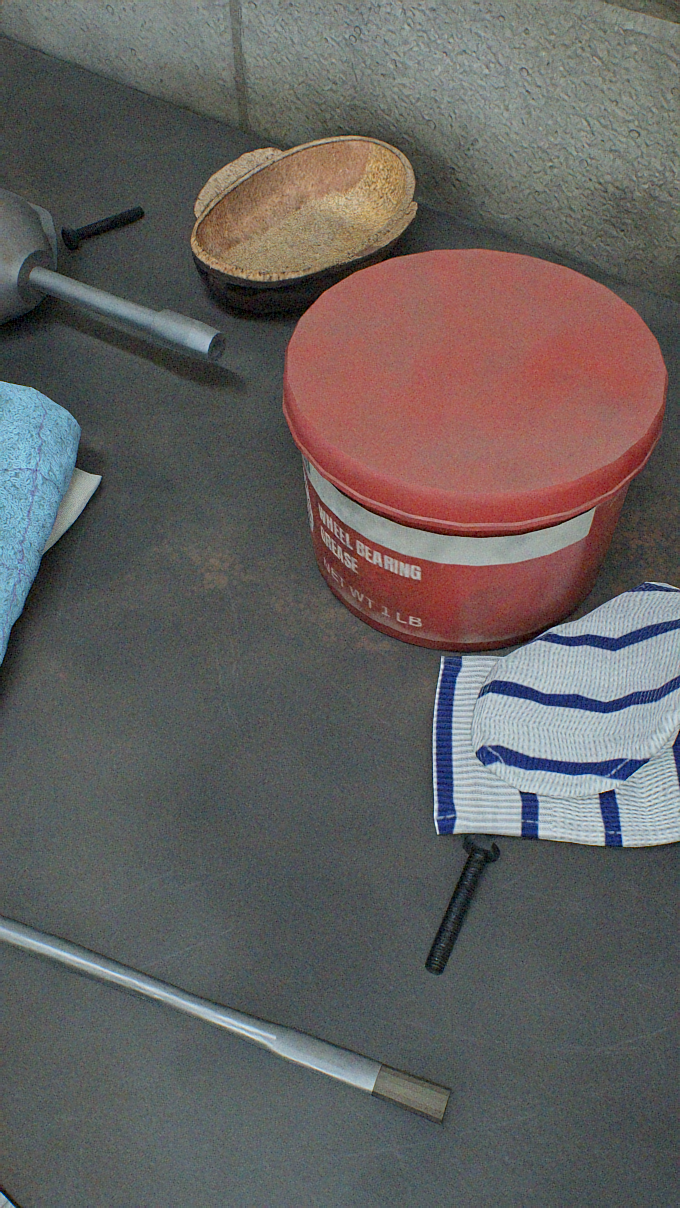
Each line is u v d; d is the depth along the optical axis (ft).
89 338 1.750
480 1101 1.056
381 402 1.219
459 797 1.225
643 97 1.663
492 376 1.244
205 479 1.561
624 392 1.225
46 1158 1.028
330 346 1.277
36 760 1.286
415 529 1.206
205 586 1.442
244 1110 1.052
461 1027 1.098
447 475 1.150
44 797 1.256
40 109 2.178
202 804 1.249
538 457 1.165
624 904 1.174
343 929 1.160
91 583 1.447
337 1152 1.030
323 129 2.062
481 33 1.753
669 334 1.745
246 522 1.509
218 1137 1.038
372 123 1.987
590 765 1.210
